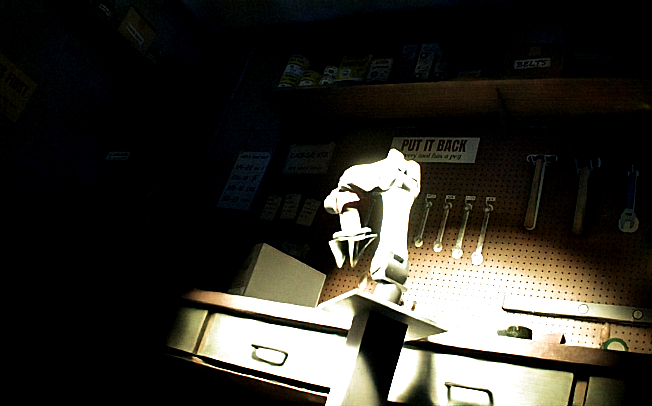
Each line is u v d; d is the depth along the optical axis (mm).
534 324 2213
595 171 2393
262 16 3797
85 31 3241
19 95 2972
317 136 3181
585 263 2234
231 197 3266
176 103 3677
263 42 3822
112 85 3485
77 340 3276
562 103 2511
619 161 2364
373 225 2757
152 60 3480
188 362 2053
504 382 1502
